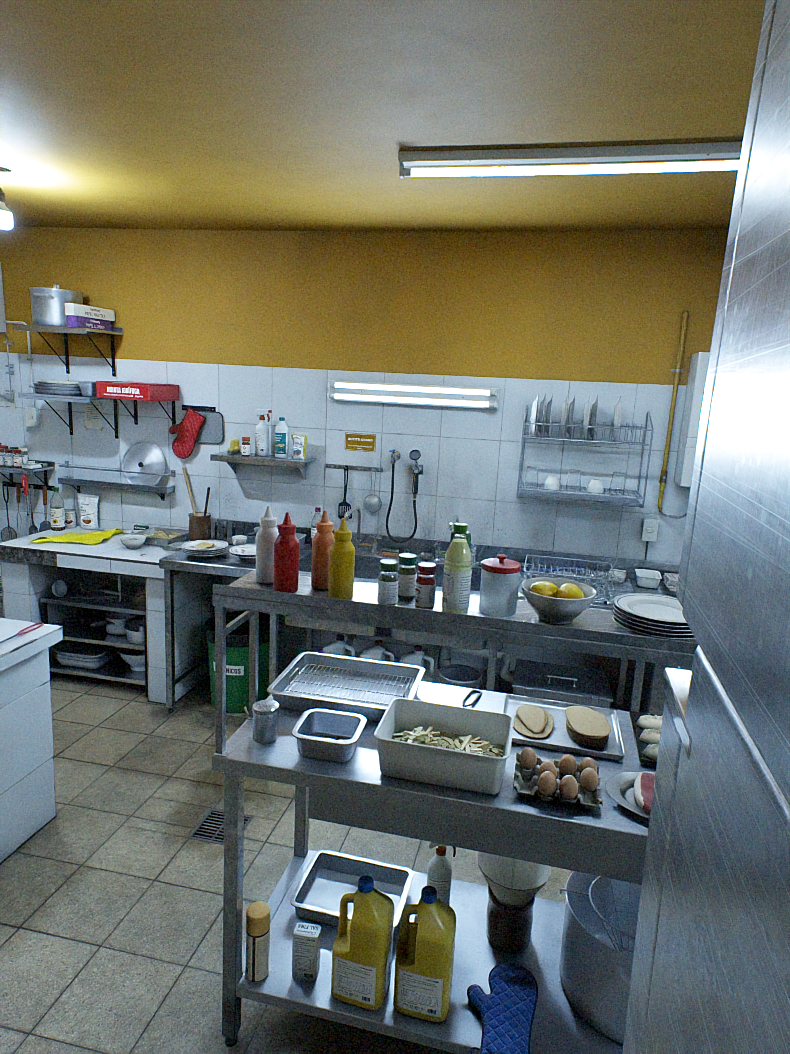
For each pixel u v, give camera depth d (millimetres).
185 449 4066
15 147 2592
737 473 237
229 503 4120
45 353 4211
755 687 198
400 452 3823
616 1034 1788
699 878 241
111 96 2044
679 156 2208
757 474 215
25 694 2633
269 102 2010
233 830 1807
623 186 2655
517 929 2024
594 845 1635
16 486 4381
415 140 2253
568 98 1884
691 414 3251
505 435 3675
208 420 4031
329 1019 1846
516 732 1935
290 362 3874
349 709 1960
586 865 1650
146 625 3842
